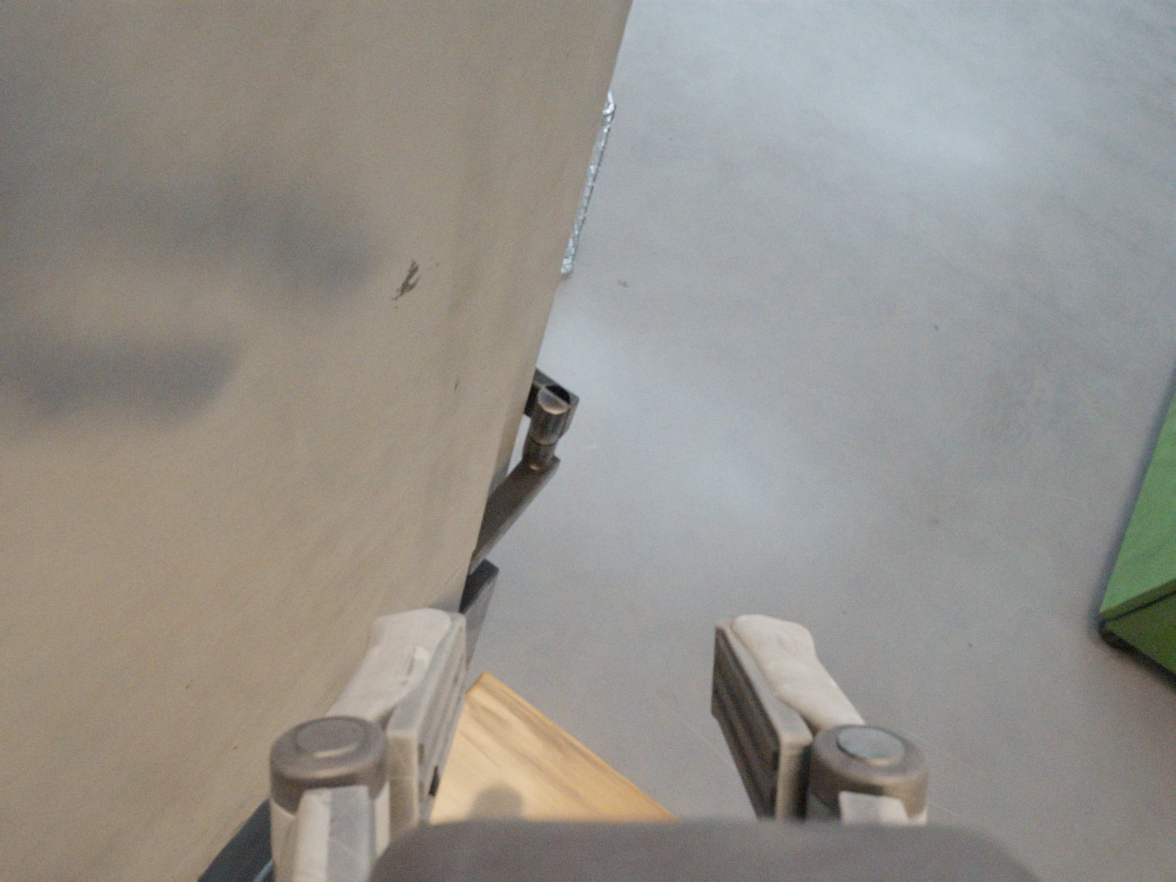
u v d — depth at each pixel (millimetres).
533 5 193
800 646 122
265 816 477
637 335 1649
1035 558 1573
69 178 116
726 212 1858
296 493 244
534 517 1424
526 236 277
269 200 155
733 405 1612
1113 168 2200
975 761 1364
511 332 325
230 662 281
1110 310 1937
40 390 135
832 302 1788
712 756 1289
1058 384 1796
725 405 1608
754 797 106
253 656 297
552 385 545
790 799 98
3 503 143
